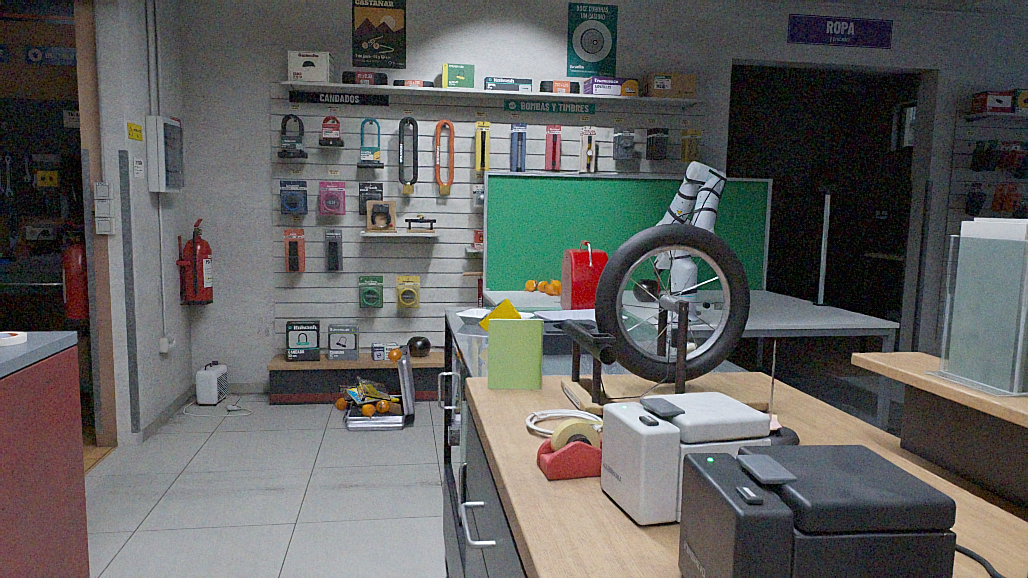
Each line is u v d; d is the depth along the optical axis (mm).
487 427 1186
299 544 2689
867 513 588
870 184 9983
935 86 5258
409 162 4700
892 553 594
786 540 585
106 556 2572
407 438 3902
